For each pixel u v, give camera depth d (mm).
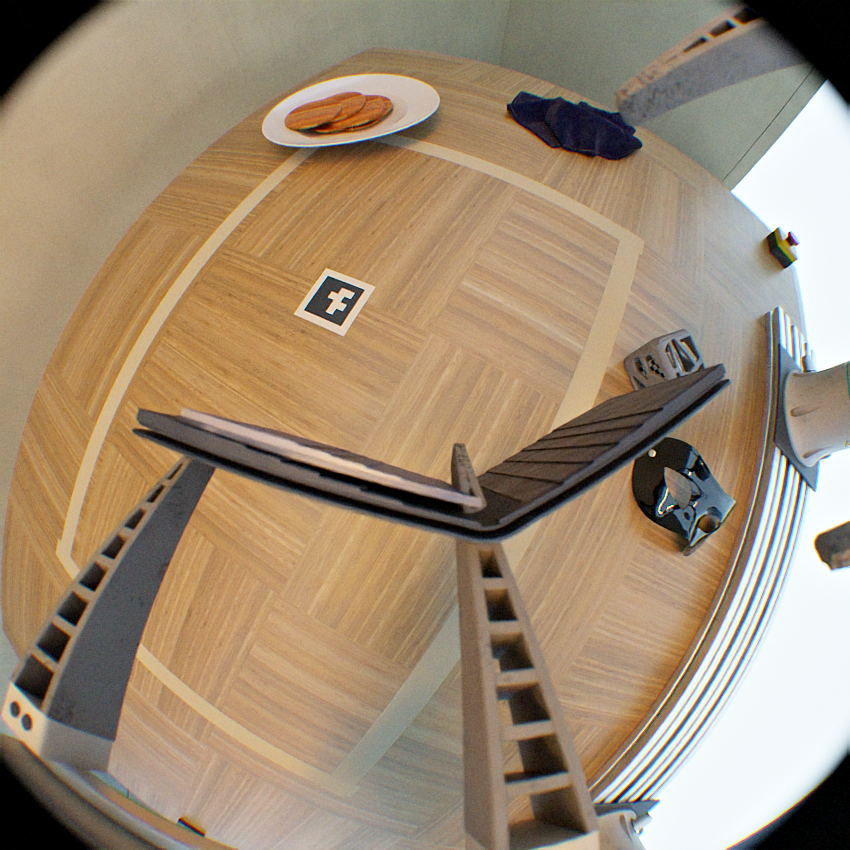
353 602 302
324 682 284
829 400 211
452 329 350
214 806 221
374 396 337
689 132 1219
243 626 293
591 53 1072
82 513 306
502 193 389
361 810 242
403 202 383
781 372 304
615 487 322
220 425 75
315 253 368
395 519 70
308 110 370
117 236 496
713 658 246
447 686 285
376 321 351
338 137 404
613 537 313
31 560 284
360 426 331
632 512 317
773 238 390
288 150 411
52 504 306
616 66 1075
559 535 314
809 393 250
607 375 344
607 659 287
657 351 279
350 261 365
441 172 396
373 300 355
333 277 361
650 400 97
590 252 374
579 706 276
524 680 52
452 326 350
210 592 298
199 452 75
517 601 69
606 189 401
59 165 230
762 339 363
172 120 411
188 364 343
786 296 388
